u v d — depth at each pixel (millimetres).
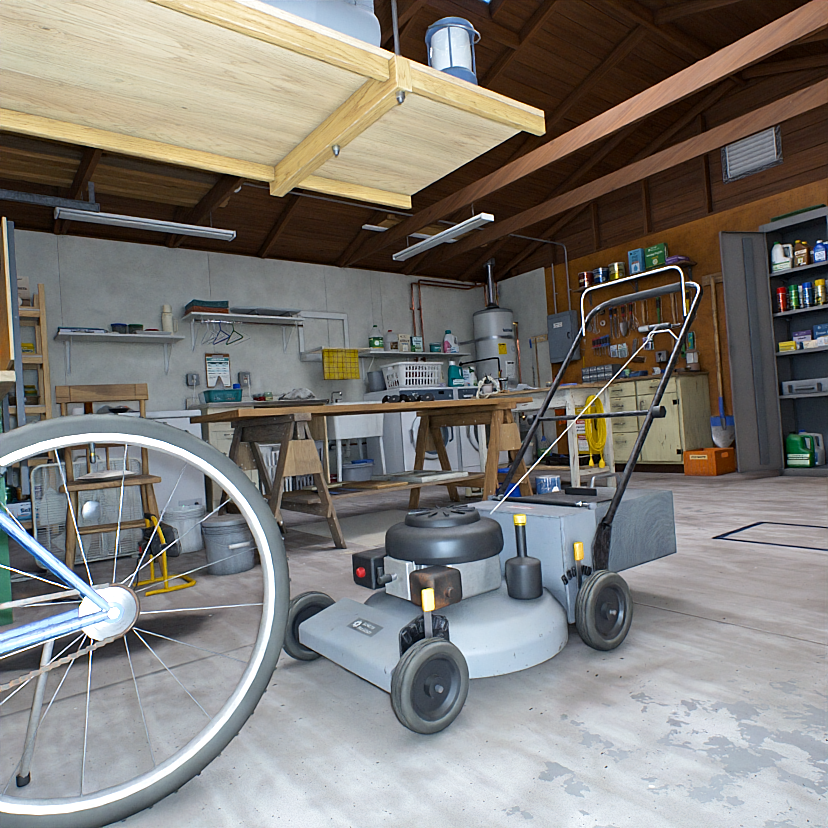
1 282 2348
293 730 1220
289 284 6043
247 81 1210
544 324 7067
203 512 3340
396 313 6825
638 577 2148
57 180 4205
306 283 6159
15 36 1031
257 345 5803
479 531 1440
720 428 5428
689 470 5123
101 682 1539
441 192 5778
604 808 913
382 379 6293
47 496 3040
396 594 1459
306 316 6117
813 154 4871
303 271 6146
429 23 3997
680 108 5520
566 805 927
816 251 4497
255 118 1353
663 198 5913
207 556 2687
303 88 1248
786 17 2941
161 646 1778
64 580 1024
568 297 6737
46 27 1014
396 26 1173
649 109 3536
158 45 1081
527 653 1327
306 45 1059
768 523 2922
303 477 5414
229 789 1032
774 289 4829
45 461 4333
